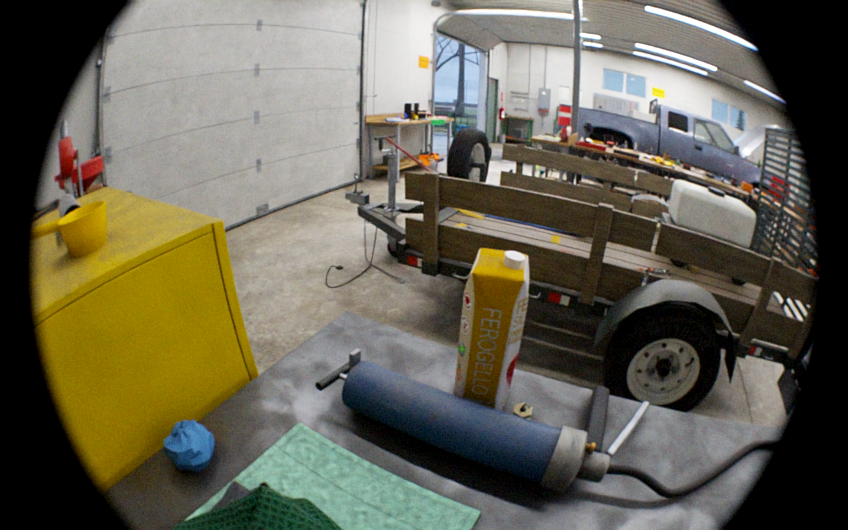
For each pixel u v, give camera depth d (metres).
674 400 1.283
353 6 4.077
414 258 1.949
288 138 3.960
